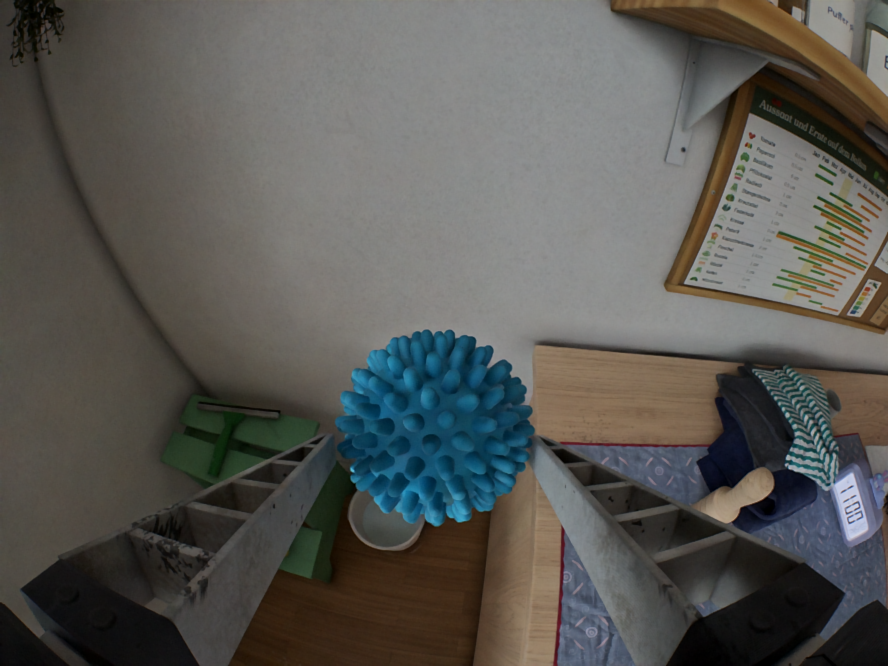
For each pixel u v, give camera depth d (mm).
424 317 559
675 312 470
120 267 571
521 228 419
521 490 556
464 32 262
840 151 205
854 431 353
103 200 441
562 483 87
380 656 738
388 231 450
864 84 60
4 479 256
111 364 572
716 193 313
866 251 273
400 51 282
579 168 349
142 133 350
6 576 177
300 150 375
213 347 729
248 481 76
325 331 620
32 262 345
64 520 383
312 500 92
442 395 102
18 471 295
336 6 247
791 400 348
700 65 220
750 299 404
